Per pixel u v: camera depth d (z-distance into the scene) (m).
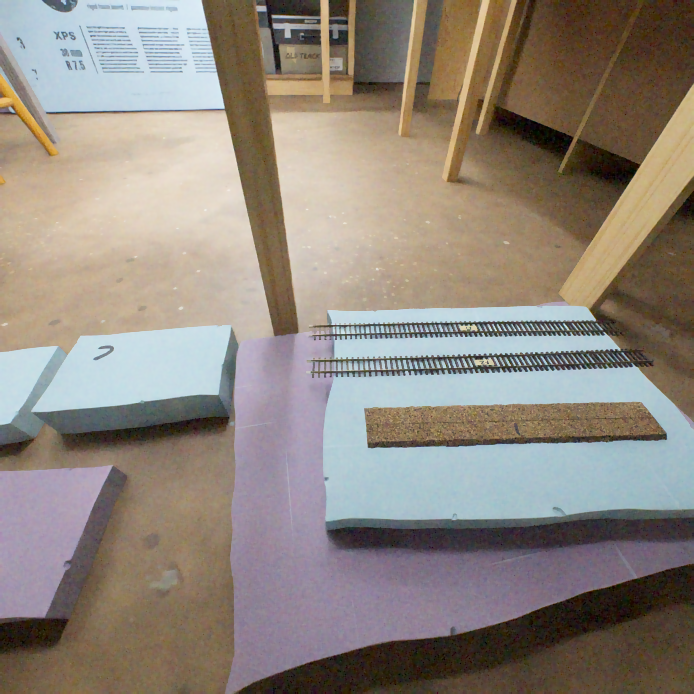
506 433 0.302
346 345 0.386
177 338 0.415
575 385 0.349
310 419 0.348
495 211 0.831
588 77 0.927
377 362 0.368
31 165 1.019
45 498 0.294
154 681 0.235
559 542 0.269
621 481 0.277
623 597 0.274
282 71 1.962
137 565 0.284
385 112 1.702
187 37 1.487
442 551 0.263
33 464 0.346
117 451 0.358
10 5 1.328
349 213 0.807
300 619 0.232
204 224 0.751
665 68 0.737
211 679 0.236
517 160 1.144
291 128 1.420
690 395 0.426
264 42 1.852
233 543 0.265
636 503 0.264
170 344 0.407
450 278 0.610
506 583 0.249
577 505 0.262
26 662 0.241
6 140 1.212
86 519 0.283
